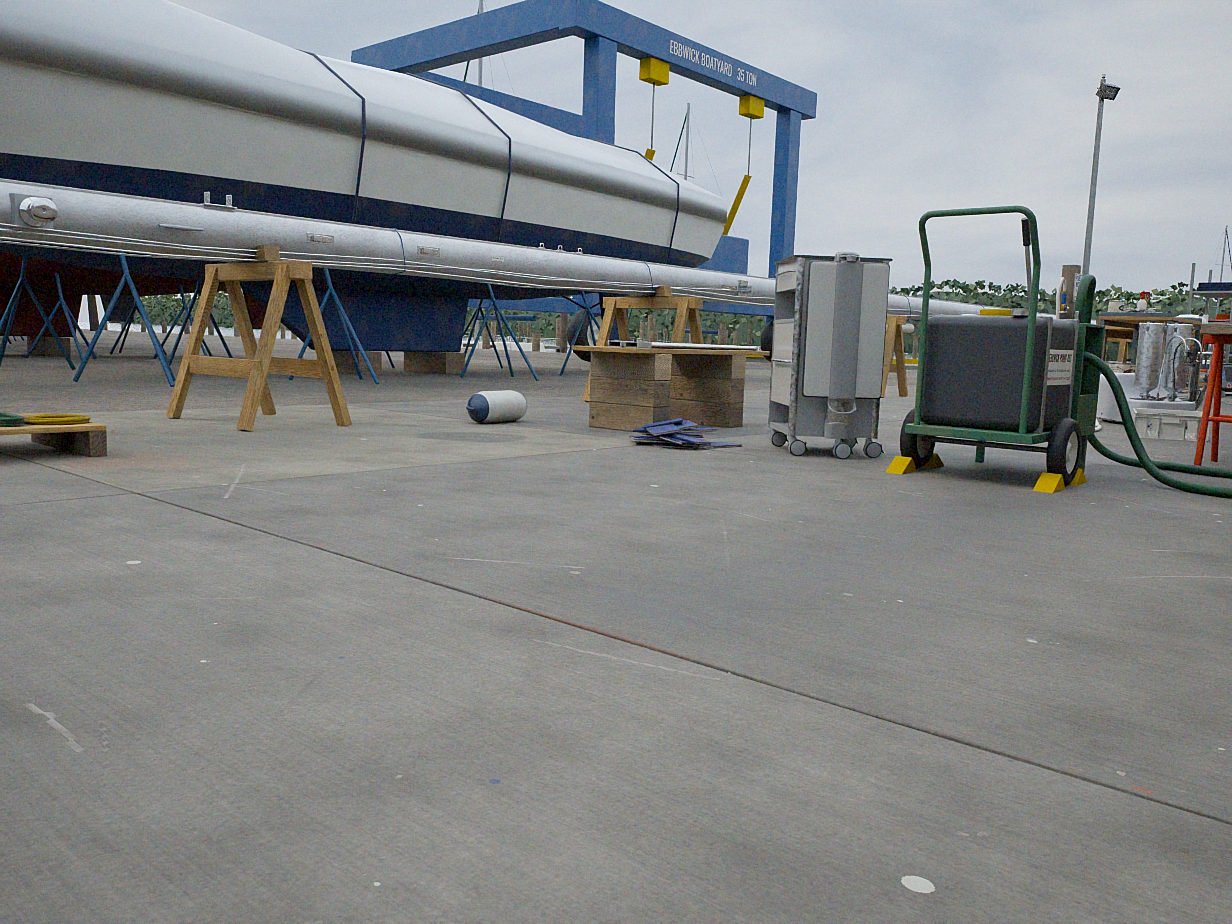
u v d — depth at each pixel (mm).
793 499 3084
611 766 1117
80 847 907
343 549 2169
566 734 1202
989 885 895
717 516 2738
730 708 1306
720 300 7855
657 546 2313
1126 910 862
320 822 968
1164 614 1859
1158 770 1157
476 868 894
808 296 4094
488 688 1349
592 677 1407
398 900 840
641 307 7261
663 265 7295
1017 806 1053
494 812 1000
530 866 901
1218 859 956
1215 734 1273
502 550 2214
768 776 1105
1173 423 5802
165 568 1947
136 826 948
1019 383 3496
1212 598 1995
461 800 1023
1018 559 2307
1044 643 1647
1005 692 1403
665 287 7121
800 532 2546
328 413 5624
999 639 1661
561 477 3391
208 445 3947
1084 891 891
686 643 1580
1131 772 1148
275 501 2735
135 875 864
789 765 1136
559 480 3319
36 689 1289
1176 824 1024
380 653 1480
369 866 891
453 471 3447
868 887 885
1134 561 2329
